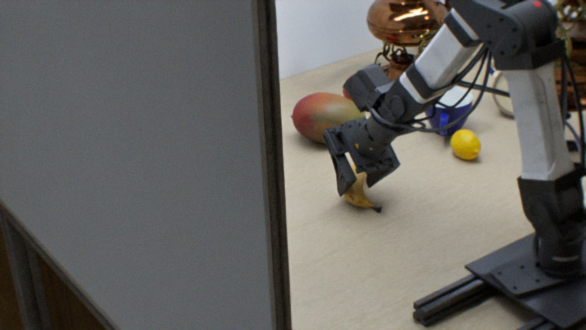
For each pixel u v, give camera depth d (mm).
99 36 1164
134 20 1066
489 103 2081
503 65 1367
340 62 2310
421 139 1950
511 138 1937
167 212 1161
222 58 926
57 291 2403
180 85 1021
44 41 1334
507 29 1325
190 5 946
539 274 1455
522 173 1418
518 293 1417
